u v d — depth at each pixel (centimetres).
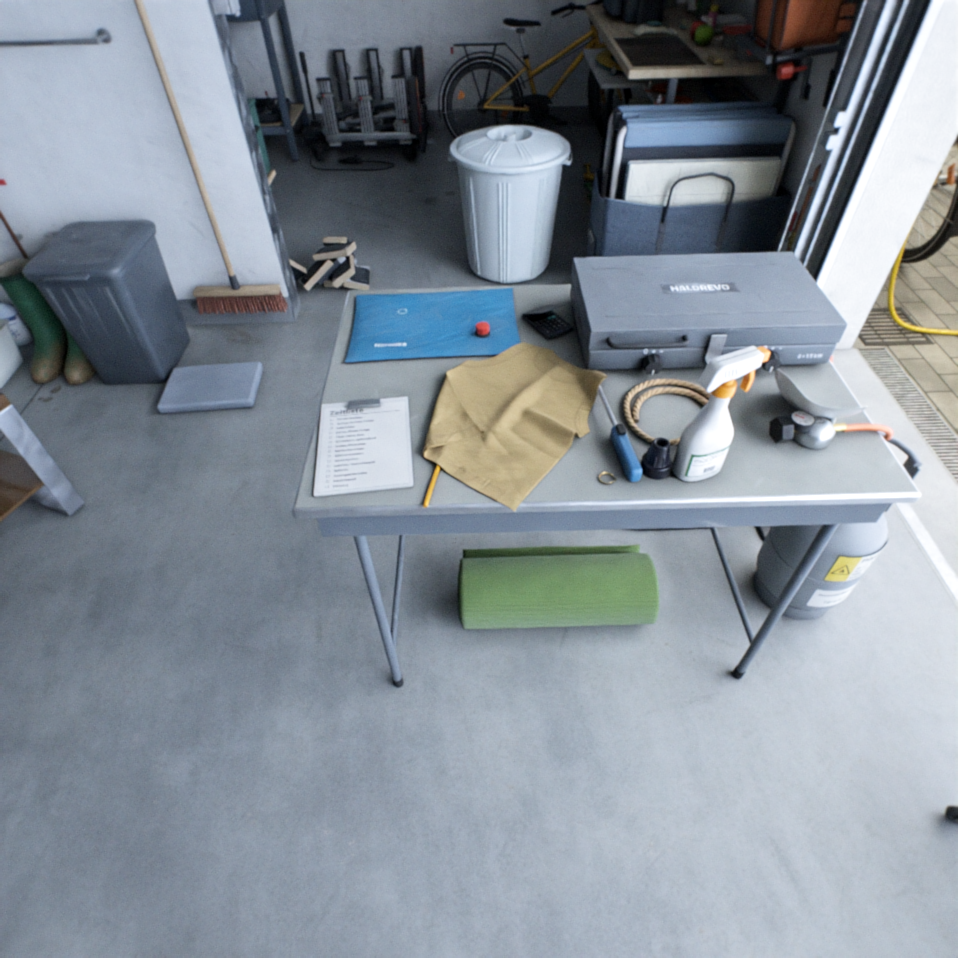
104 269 198.3
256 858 125.7
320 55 394.7
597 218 246.5
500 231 259.8
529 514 100.9
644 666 152.5
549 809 130.8
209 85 198.9
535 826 128.7
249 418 220.3
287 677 152.5
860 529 136.8
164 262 242.5
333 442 107.3
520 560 154.8
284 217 334.5
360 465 103.2
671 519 102.4
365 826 129.3
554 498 97.9
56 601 169.1
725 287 121.8
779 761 136.5
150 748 141.3
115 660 156.6
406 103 351.0
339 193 355.1
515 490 98.9
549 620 150.9
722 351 116.2
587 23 384.6
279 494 194.7
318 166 384.4
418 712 145.8
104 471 203.4
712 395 89.8
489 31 386.9
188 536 183.8
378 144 384.0
